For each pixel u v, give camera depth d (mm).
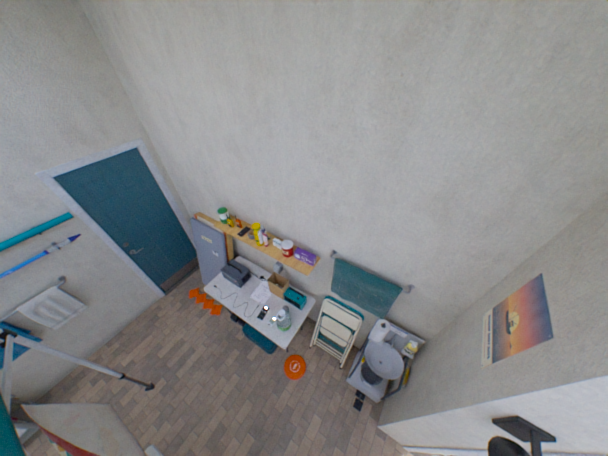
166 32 1338
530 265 949
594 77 608
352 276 1664
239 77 1247
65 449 921
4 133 1555
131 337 2835
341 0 802
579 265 709
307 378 2475
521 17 613
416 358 1905
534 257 946
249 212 2131
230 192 2097
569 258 760
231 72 1256
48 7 1513
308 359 2615
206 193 2396
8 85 1496
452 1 663
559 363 631
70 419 1105
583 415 619
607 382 517
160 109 1888
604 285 603
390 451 2043
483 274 1161
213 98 1460
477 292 1250
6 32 1417
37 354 2219
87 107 1856
